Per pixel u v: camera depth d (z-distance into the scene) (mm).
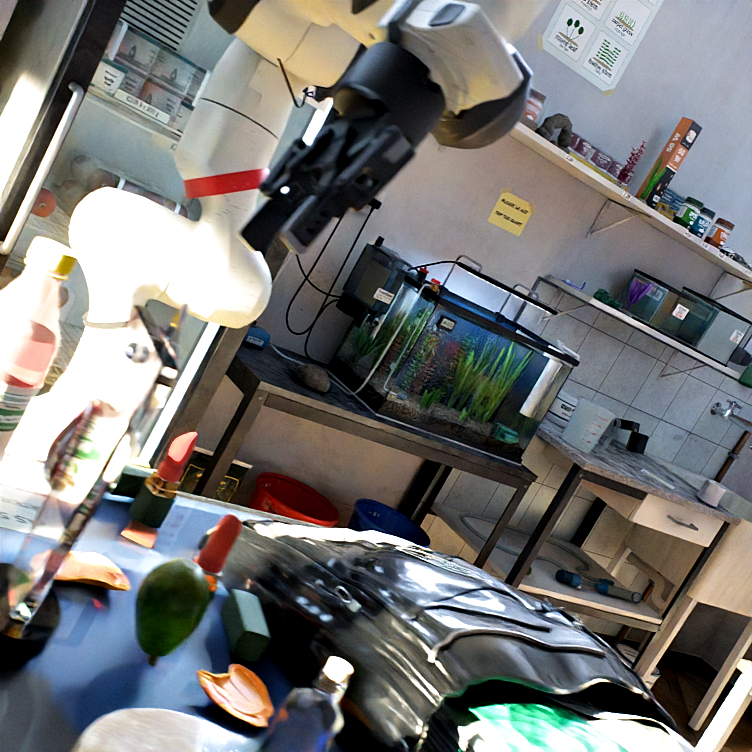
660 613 4344
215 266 1286
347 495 3416
